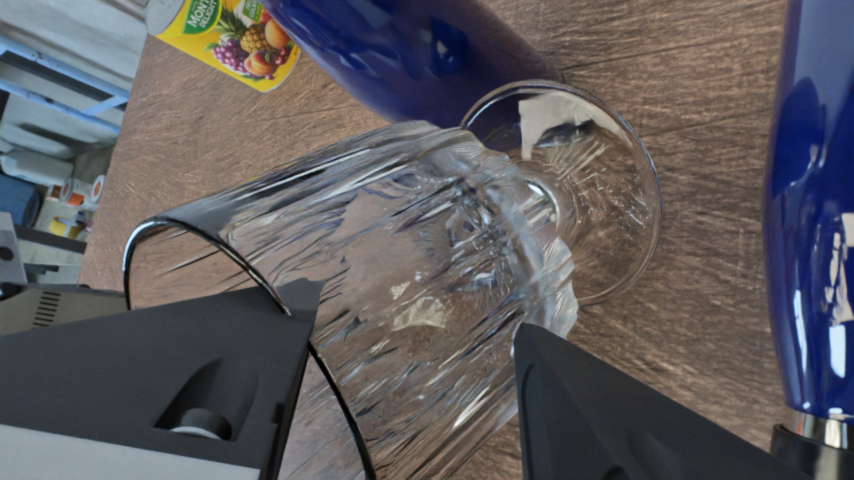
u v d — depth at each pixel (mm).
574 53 329
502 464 293
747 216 249
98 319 77
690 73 282
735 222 251
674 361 253
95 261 710
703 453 80
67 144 3043
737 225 251
